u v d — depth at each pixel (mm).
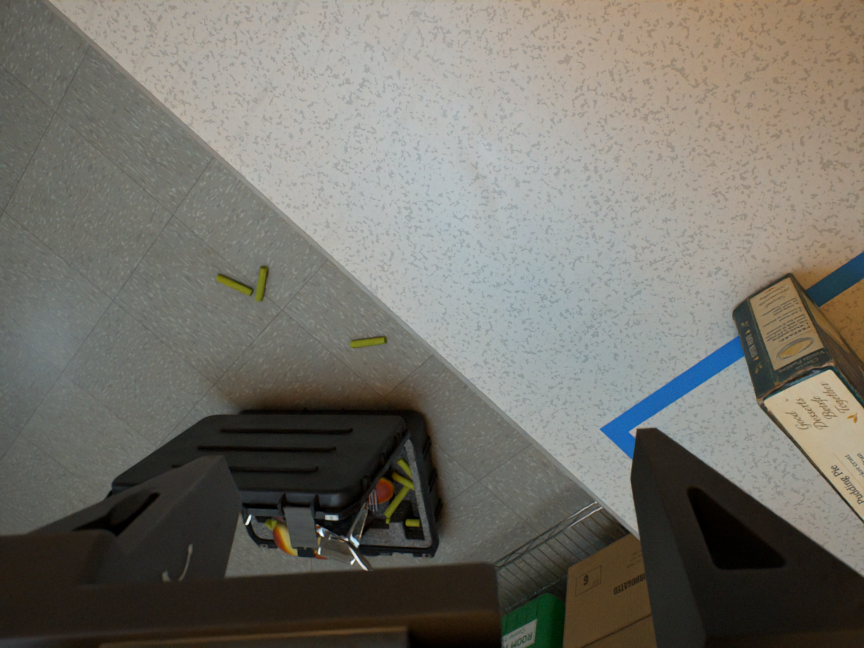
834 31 297
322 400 1623
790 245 343
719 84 316
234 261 1497
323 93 359
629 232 357
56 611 91
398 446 1355
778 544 117
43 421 1872
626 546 1375
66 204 1526
